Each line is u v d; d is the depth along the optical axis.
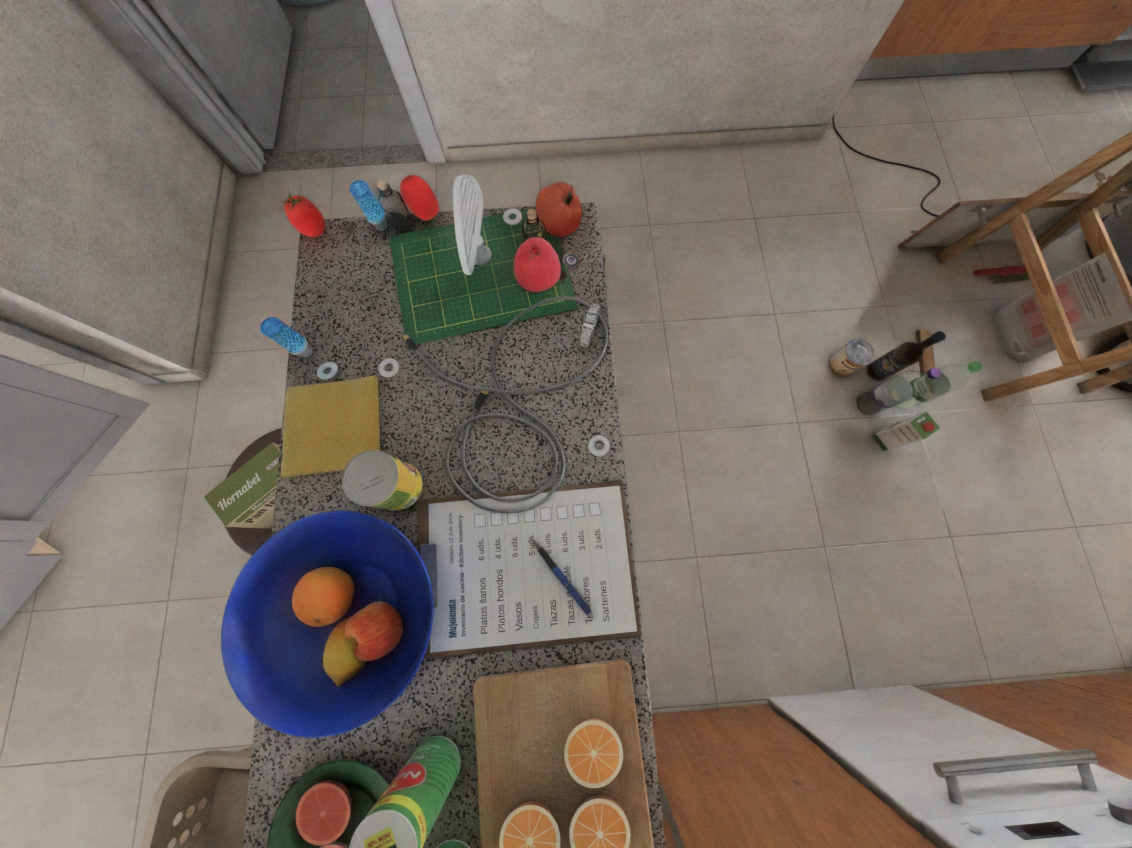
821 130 1.978
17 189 1.159
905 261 1.863
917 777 0.882
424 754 0.564
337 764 0.593
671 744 1.127
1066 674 1.468
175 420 1.684
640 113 1.840
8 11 1.169
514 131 1.876
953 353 1.758
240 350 1.757
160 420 1.684
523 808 0.553
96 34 1.398
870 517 1.596
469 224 0.713
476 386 0.732
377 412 0.728
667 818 0.781
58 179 1.258
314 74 2.117
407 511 0.696
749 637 1.495
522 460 0.717
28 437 1.308
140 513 1.596
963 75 2.121
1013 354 1.734
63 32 1.301
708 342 1.769
